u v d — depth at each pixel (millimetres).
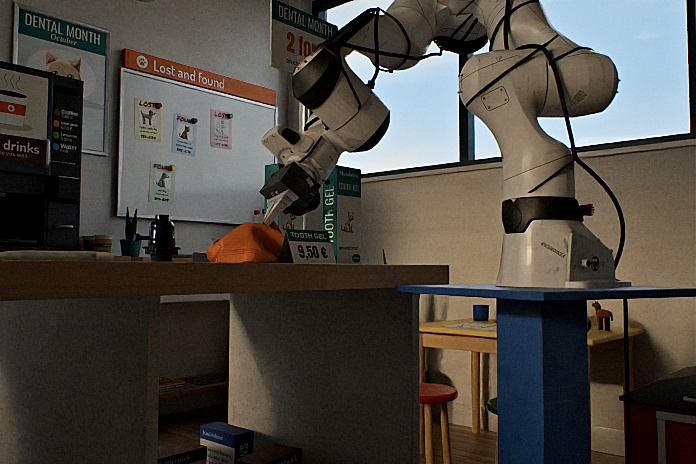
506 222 1017
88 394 915
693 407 2041
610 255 1037
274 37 1353
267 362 1486
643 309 2544
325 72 1002
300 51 1410
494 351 2390
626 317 1118
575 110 1023
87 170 3000
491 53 1019
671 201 2494
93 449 898
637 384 2546
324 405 1360
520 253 990
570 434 975
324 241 1058
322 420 1362
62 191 2414
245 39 3755
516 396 998
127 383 846
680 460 2069
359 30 1104
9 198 2497
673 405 2080
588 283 948
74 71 2965
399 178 3366
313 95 1017
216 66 3589
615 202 1017
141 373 824
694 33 2563
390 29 1142
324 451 1354
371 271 1065
